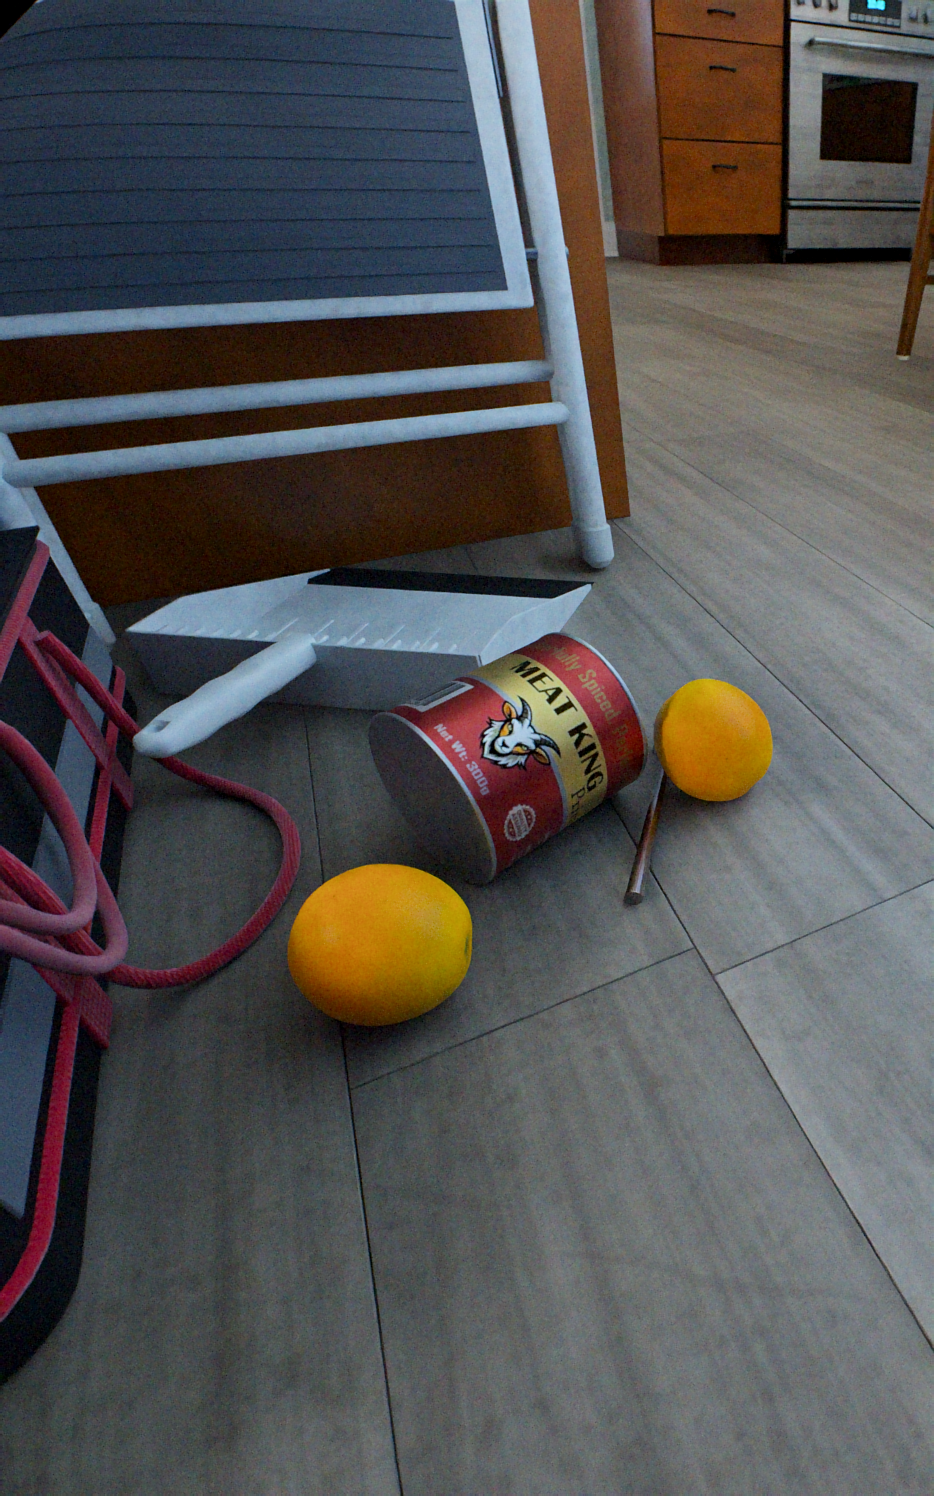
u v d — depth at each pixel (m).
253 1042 0.315
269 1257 0.253
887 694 0.541
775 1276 0.253
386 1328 0.238
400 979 0.292
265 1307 0.241
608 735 0.387
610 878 0.395
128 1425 0.216
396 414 0.653
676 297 2.308
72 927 0.266
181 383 0.572
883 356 1.588
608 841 0.416
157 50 0.422
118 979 0.302
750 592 0.667
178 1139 0.283
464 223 0.530
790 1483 0.212
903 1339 0.239
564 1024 0.327
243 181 0.465
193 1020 0.323
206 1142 0.282
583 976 0.346
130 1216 0.261
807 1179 0.278
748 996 0.340
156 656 0.502
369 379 0.566
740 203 3.097
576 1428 0.220
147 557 0.619
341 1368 0.230
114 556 0.608
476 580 0.668
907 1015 0.334
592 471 0.647
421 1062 0.311
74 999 0.292
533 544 0.743
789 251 3.306
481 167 0.520
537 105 0.520
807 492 0.882
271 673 0.451
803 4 2.792
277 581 0.620
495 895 0.384
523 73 0.508
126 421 0.568
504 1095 0.300
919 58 3.092
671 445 1.024
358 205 0.498
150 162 0.442
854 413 1.188
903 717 0.518
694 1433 0.220
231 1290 0.245
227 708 0.421
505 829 0.350
